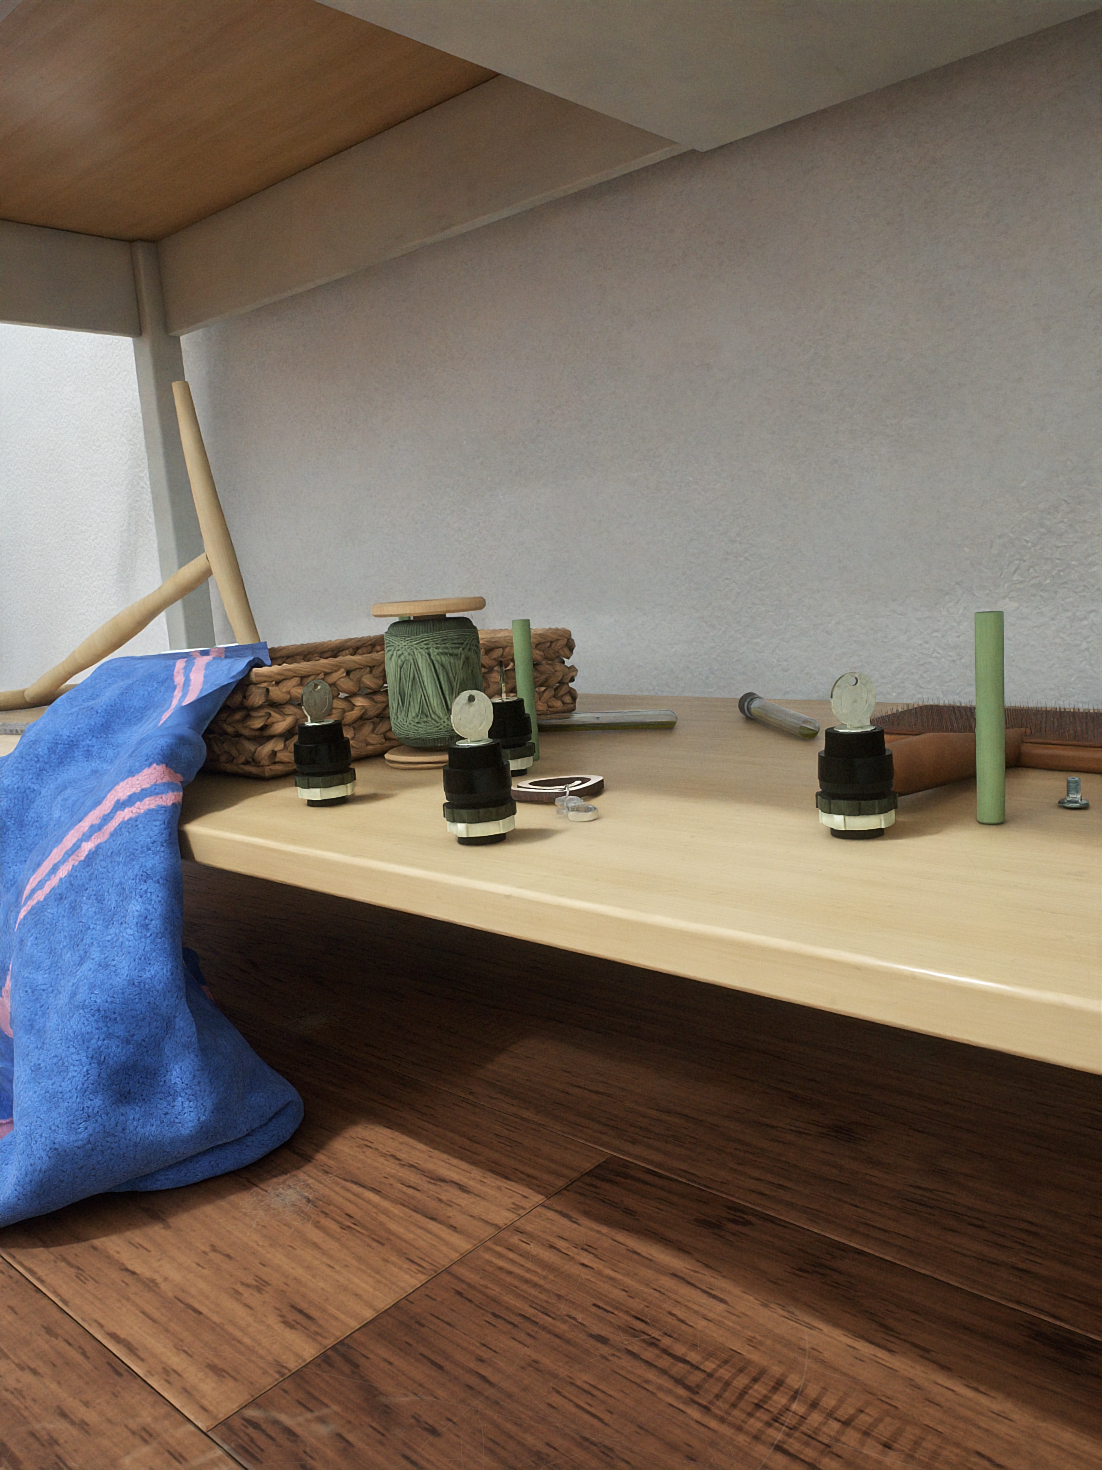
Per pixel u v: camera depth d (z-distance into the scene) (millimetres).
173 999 534
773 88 743
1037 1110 565
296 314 1314
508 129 974
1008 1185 502
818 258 876
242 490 1444
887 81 744
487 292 1110
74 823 591
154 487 1411
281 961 870
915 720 653
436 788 625
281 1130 577
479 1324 434
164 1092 534
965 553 835
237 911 1014
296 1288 464
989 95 774
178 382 954
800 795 542
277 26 861
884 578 881
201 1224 516
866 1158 532
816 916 362
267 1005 781
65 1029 527
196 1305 458
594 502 1062
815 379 893
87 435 1690
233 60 912
